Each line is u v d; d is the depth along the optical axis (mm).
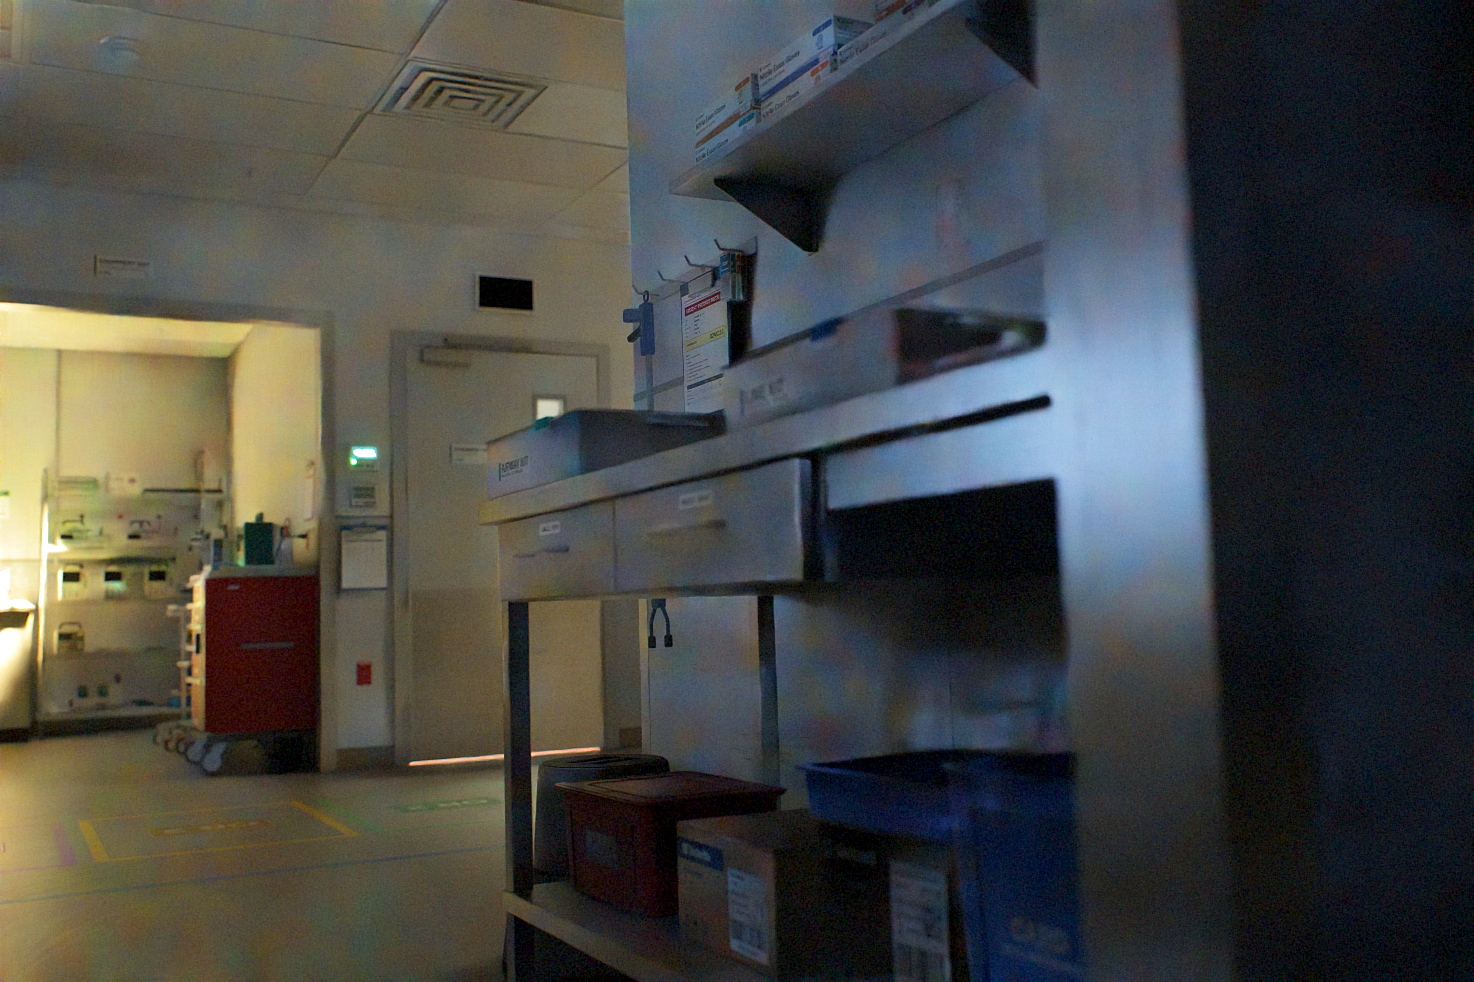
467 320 7187
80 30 4737
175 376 10343
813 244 2656
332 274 6879
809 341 1491
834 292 2598
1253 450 819
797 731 2688
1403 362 910
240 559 7097
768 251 2823
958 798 1349
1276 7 885
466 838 4447
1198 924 794
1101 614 868
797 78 2343
